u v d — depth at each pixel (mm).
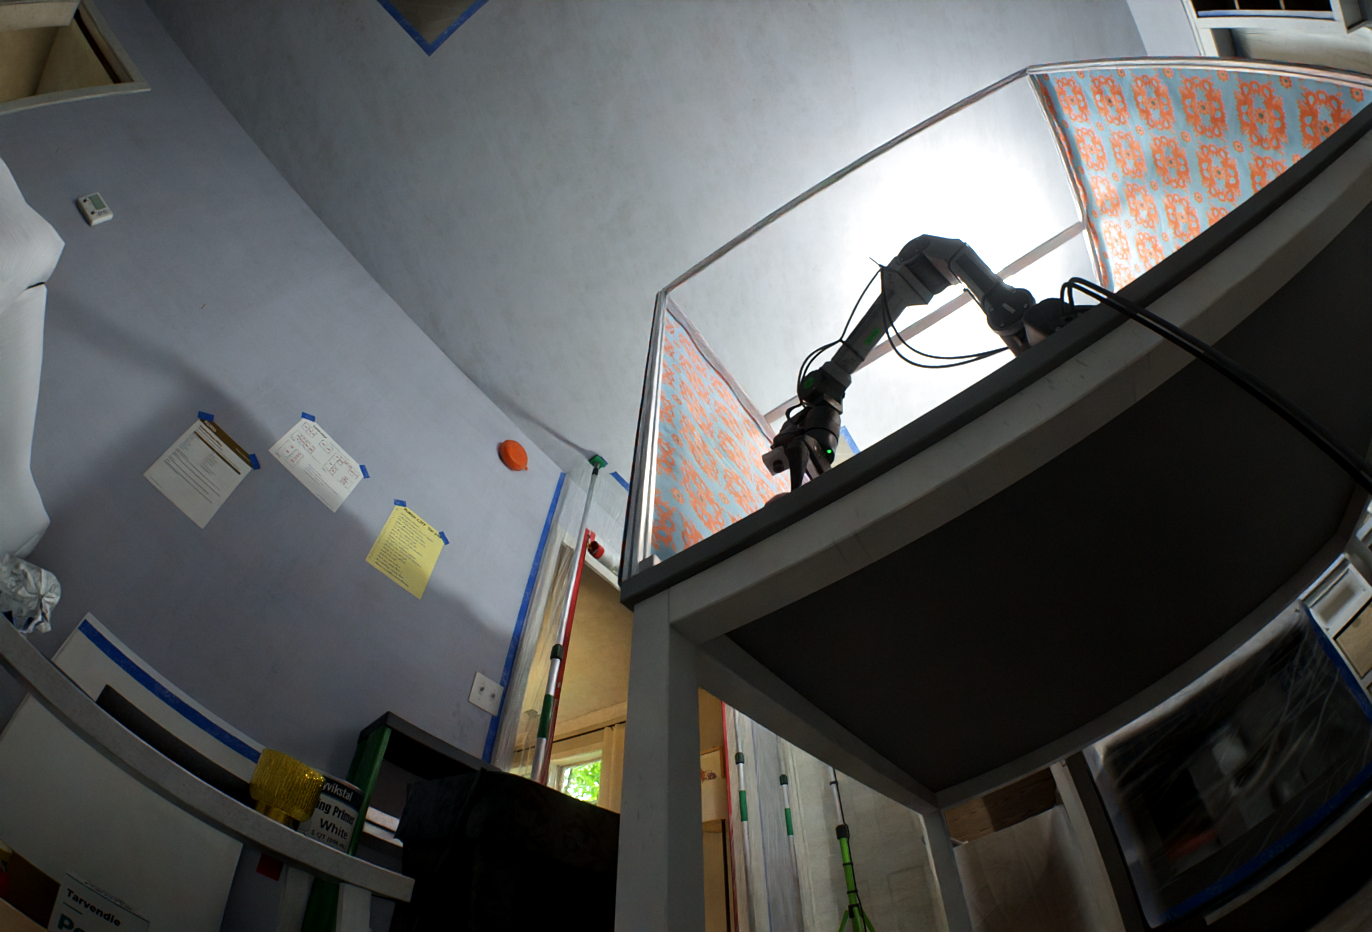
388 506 1470
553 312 2035
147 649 627
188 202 1085
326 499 1266
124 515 691
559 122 1593
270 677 869
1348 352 280
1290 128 315
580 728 3984
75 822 275
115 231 796
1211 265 254
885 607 475
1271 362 304
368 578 1273
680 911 229
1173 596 525
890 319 708
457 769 1055
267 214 1435
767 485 1259
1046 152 1573
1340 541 490
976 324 2056
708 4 1343
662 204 1792
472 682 1396
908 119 1567
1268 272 216
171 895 352
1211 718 672
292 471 1197
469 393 2149
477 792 588
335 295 1645
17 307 212
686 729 349
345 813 520
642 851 263
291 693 895
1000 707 651
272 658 899
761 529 410
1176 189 716
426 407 1857
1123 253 1079
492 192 1732
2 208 153
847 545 363
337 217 1719
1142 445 366
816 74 1491
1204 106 486
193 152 1130
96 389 693
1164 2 886
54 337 587
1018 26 1271
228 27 1096
